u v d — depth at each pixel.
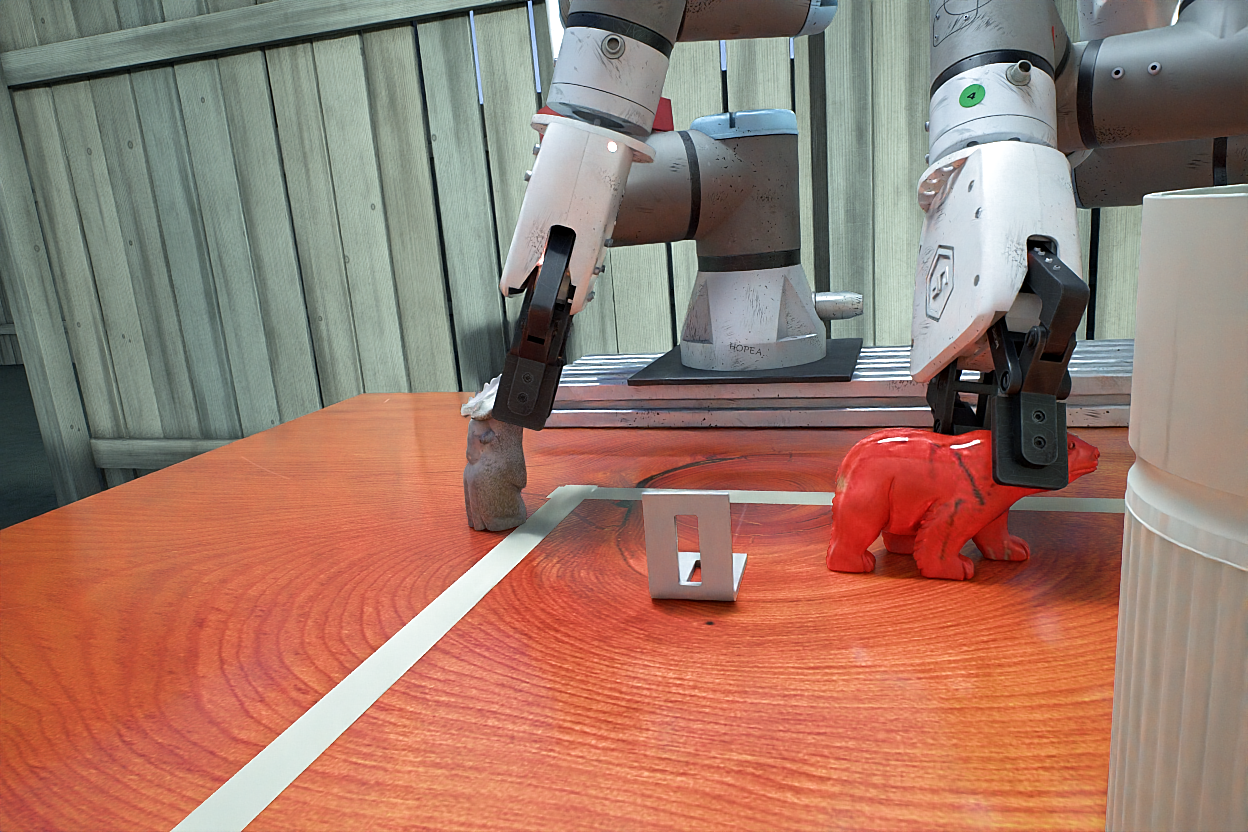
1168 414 0.151
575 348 2.261
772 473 0.609
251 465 0.748
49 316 2.681
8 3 2.540
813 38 1.901
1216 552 0.145
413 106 2.228
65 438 2.733
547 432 0.777
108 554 0.557
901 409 0.692
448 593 0.454
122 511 0.646
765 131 0.706
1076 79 0.512
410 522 0.570
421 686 0.366
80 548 0.572
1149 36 0.495
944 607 0.396
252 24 2.260
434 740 0.326
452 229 2.279
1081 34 0.662
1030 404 0.393
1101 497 0.513
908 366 0.736
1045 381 0.391
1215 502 0.145
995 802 0.270
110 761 0.330
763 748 0.305
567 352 2.270
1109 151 0.678
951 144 0.457
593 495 0.593
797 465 0.622
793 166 0.729
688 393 0.742
